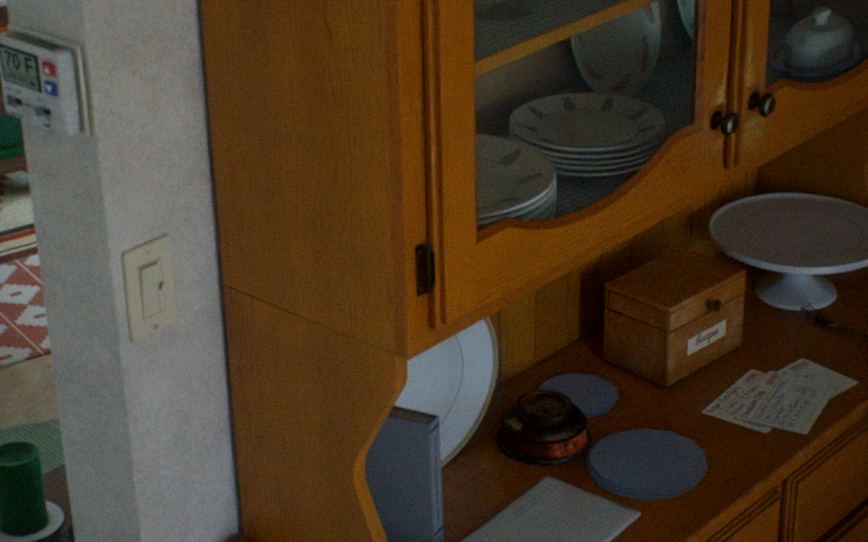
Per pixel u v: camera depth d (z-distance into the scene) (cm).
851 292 285.0
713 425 248.8
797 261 271.4
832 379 259.6
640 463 238.8
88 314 206.0
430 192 187.9
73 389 213.9
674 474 236.2
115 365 205.9
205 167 206.6
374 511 209.8
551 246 205.5
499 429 248.0
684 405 254.0
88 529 222.7
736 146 232.5
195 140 204.2
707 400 255.1
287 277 203.6
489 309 203.1
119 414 208.8
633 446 242.7
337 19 183.8
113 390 208.0
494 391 258.7
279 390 211.8
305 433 211.2
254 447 219.1
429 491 216.3
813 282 283.0
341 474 209.2
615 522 226.9
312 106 190.9
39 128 199.9
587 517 228.0
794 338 271.4
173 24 197.0
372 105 184.6
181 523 219.9
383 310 194.4
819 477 249.7
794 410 251.7
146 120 197.8
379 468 218.6
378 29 180.2
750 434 246.5
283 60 191.5
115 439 211.3
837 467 253.4
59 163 199.6
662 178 219.7
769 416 250.3
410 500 218.3
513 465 240.5
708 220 293.0
